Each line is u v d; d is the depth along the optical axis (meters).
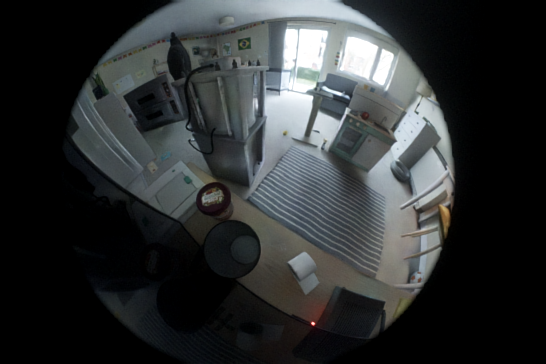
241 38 2.299
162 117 1.835
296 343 0.070
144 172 1.175
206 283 0.135
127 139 0.887
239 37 2.287
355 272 0.251
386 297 0.154
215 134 0.664
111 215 0.077
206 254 0.168
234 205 0.425
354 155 1.062
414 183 0.813
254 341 0.060
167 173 0.456
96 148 0.553
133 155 1.033
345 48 1.363
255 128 0.686
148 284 0.058
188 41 1.992
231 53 2.892
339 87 1.931
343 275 0.254
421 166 0.721
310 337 0.090
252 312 0.124
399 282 0.355
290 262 0.268
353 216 0.790
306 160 1.182
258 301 0.177
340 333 0.116
